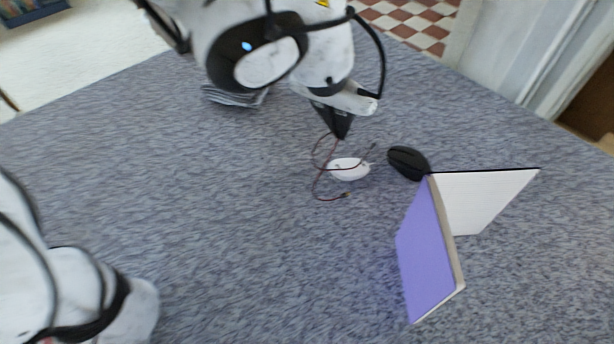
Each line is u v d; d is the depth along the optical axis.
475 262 0.646
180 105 0.964
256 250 0.677
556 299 0.597
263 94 0.949
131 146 0.869
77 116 0.950
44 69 2.580
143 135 0.893
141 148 0.863
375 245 0.676
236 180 0.789
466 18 1.004
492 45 0.998
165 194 0.770
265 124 0.903
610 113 1.787
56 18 3.104
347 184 0.772
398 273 0.638
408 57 1.075
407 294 0.593
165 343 0.574
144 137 0.888
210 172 0.806
